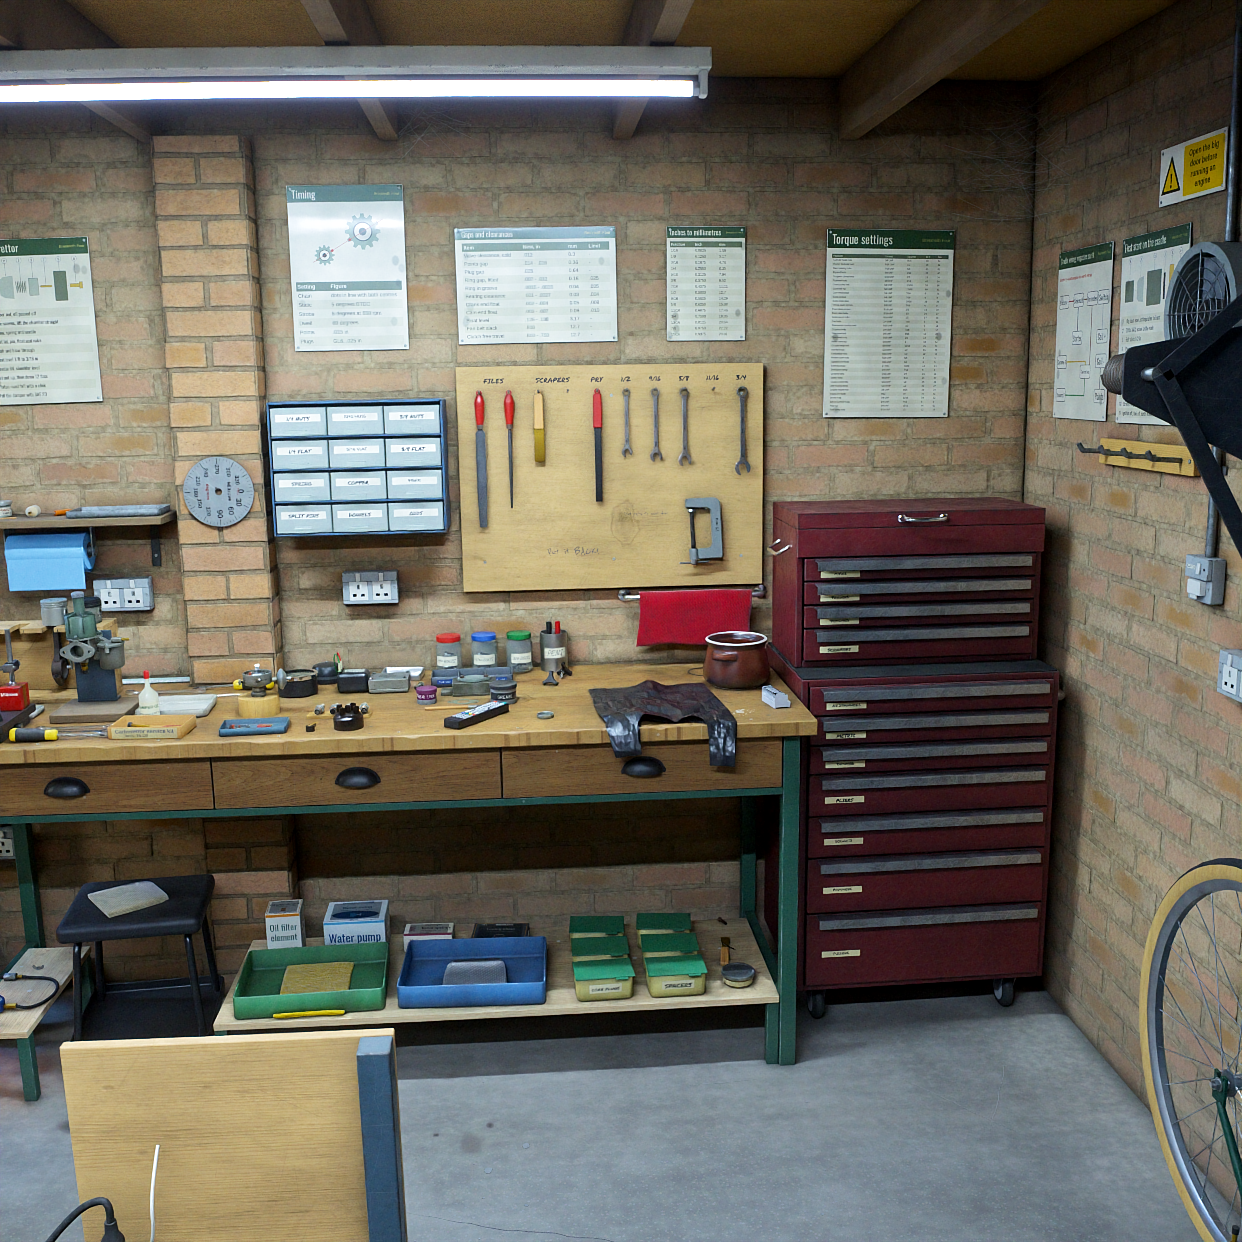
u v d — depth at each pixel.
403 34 2.758
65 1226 1.096
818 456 3.404
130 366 3.213
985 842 3.138
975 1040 3.155
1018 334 3.387
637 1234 2.450
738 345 3.332
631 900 3.596
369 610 3.381
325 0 1.984
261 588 3.238
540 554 3.358
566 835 3.544
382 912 3.282
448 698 3.108
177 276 3.081
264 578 3.234
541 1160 2.694
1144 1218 2.456
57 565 3.164
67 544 3.160
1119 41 2.808
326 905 3.525
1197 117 2.497
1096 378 2.984
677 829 3.569
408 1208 2.537
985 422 3.426
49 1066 3.082
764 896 3.604
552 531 3.349
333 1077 1.119
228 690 3.221
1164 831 2.736
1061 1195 2.537
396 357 3.265
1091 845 3.101
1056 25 2.739
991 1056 3.077
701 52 2.279
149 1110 1.111
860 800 3.089
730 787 2.911
